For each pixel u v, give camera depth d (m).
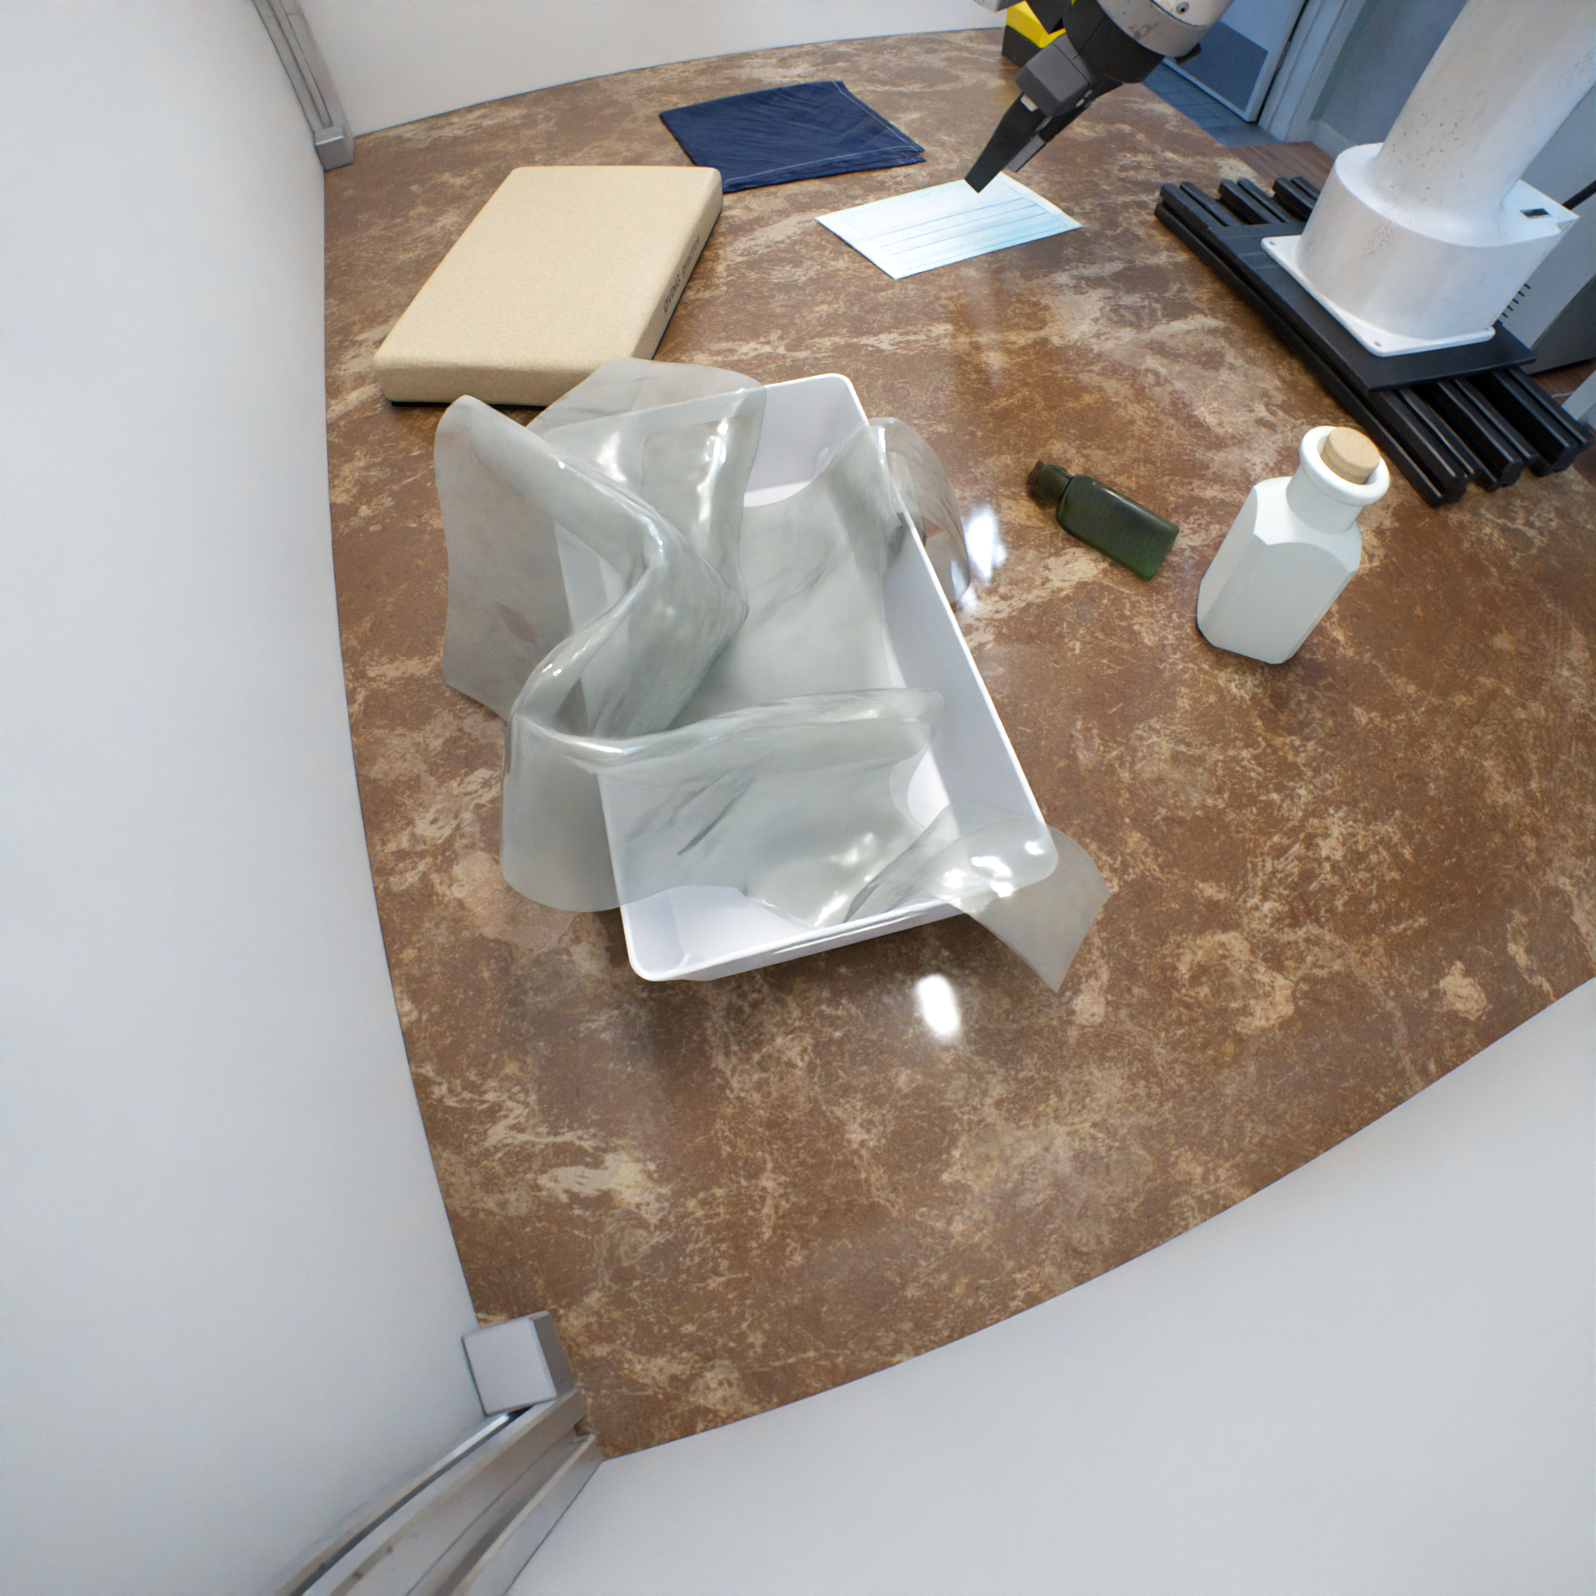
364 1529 0.158
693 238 0.528
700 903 0.364
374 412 0.501
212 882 0.229
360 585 0.441
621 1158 0.323
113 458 0.224
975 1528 0.133
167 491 0.258
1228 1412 0.137
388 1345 0.223
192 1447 0.137
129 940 0.178
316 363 0.504
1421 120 0.407
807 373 0.506
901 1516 0.150
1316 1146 0.319
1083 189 0.619
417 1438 0.213
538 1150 0.324
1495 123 0.386
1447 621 0.433
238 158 0.415
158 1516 0.127
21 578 0.170
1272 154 2.426
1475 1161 0.202
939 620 0.362
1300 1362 0.143
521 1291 0.300
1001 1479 0.151
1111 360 0.517
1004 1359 0.242
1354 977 0.349
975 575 0.439
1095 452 0.479
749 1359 0.291
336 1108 0.258
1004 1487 0.146
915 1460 0.181
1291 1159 0.317
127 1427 0.127
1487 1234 0.155
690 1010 0.348
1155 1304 0.230
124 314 0.247
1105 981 0.352
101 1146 0.145
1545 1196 0.158
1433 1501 0.092
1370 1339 0.138
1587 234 1.600
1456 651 0.424
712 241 0.573
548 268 0.499
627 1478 0.242
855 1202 0.316
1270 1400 0.134
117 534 0.219
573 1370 0.288
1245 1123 0.324
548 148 0.652
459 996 0.350
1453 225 0.428
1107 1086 0.333
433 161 0.653
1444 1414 0.106
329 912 0.311
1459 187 0.413
